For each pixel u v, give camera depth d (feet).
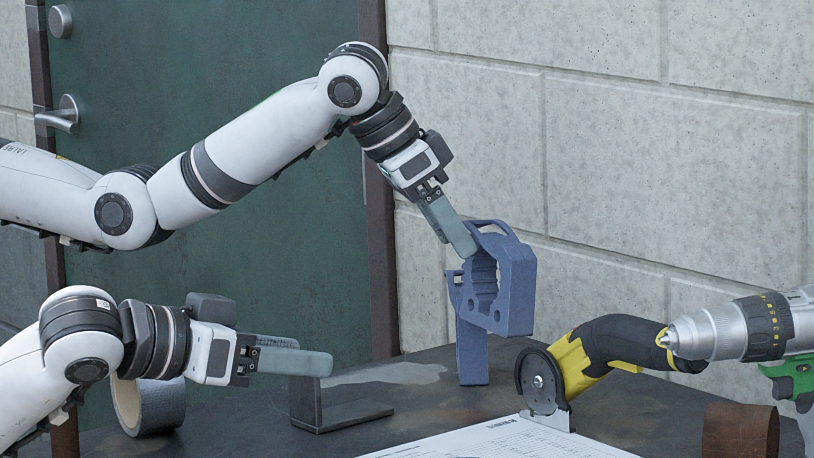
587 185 7.550
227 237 9.738
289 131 7.056
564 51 7.538
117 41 10.315
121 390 7.033
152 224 7.343
